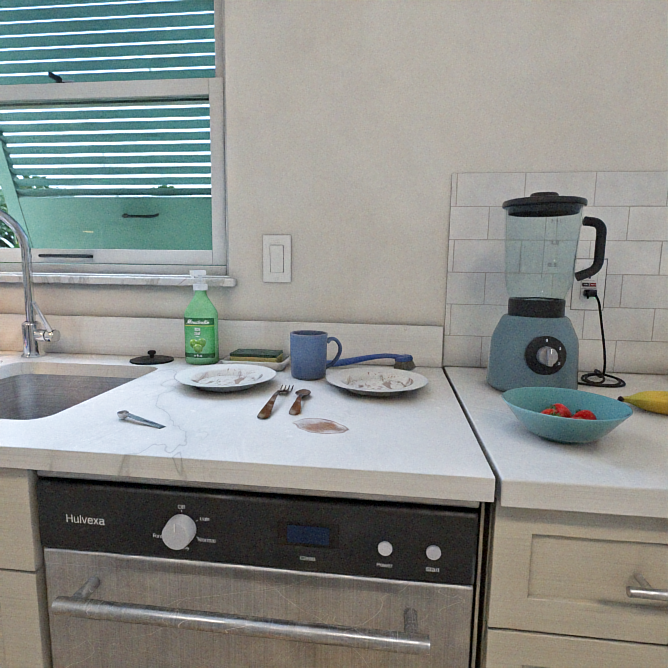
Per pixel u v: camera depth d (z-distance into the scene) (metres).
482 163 1.096
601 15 1.025
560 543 0.587
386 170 1.124
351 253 1.161
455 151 1.099
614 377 1.026
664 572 0.576
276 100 1.133
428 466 0.578
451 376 1.059
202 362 1.140
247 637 0.651
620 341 1.108
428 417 0.767
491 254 1.117
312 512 0.609
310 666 0.645
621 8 1.019
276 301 1.201
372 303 1.172
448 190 1.113
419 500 0.596
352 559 0.611
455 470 0.568
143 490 0.637
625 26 1.022
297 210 1.163
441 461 0.594
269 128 1.144
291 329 1.183
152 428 0.698
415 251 1.142
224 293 1.215
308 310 1.194
